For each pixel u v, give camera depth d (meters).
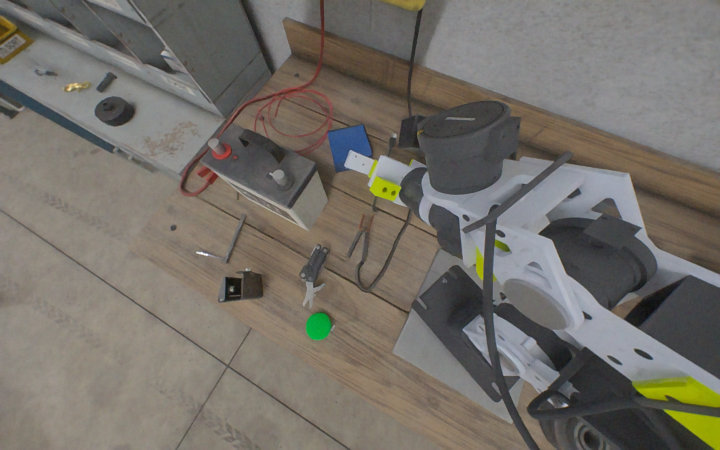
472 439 0.362
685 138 0.422
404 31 0.495
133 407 1.146
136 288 1.325
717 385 0.094
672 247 0.450
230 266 0.454
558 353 0.224
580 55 0.393
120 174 1.561
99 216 1.468
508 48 0.432
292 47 0.611
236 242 0.469
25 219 1.471
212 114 0.697
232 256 0.460
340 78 0.601
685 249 0.448
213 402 1.146
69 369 1.203
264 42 0.720
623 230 0.126
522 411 0.372
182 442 1.098
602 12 0.340
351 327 0.416
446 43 0.476
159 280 1.336
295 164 0.344
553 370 0.205
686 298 0.115
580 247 0.136
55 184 1.546
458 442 0.362
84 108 0.714
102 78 0.751
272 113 0.569
